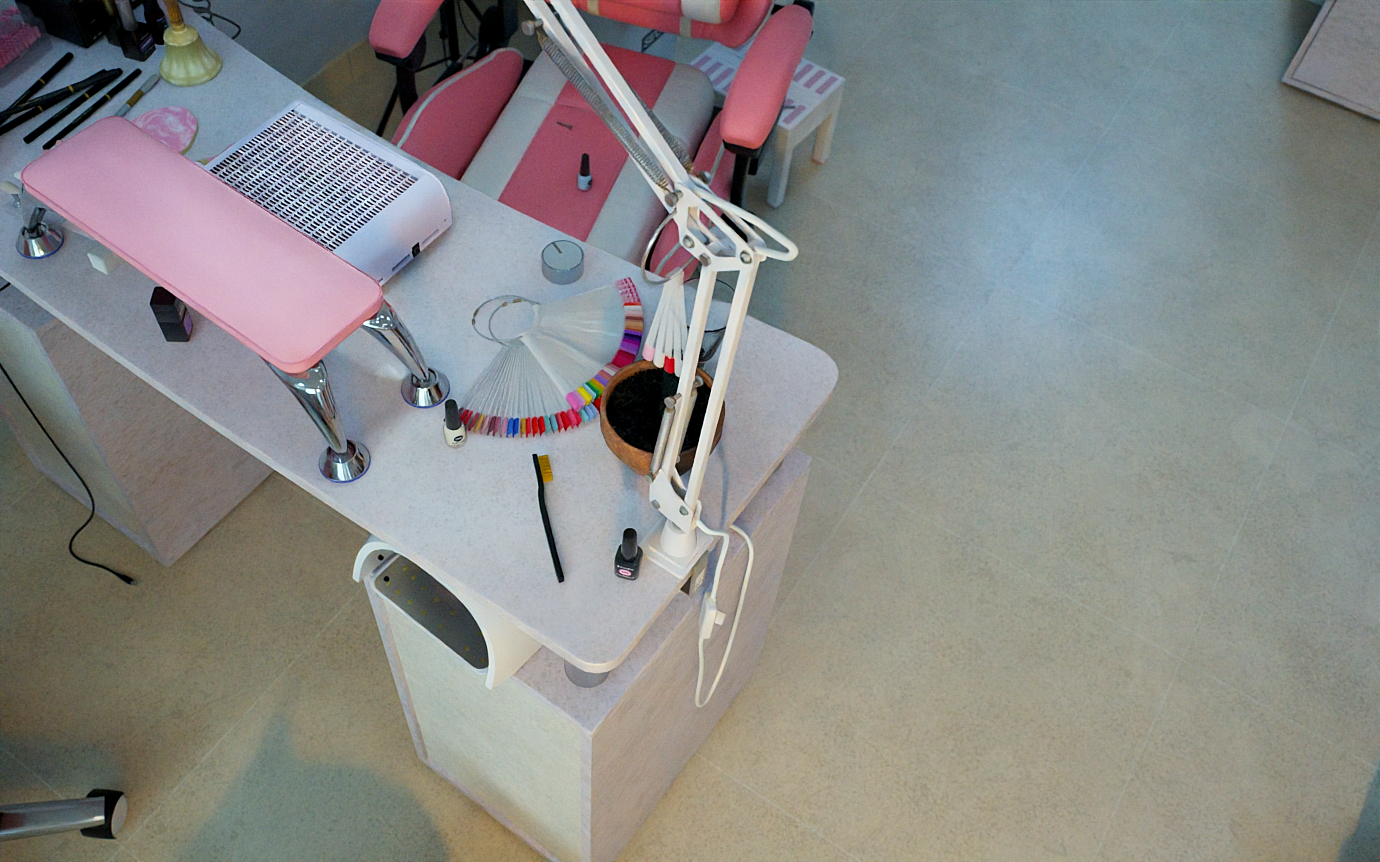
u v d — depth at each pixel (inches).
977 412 91.65
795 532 84.84
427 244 56.75
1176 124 112.03
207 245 49.41
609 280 57.08
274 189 54.78
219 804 72.19
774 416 52.89
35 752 73.52
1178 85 115.35
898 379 93.16
